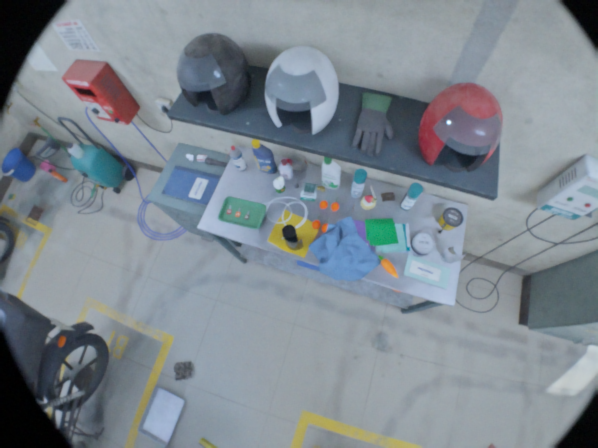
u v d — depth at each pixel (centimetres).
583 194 100.1
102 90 134.5
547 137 95.5
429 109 83.6
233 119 101.0
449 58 83.3
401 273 138.8
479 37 74.0
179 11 95.2
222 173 180.1
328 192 156.2
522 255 185.8
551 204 113.0
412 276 137.2
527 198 130.7
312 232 147.8
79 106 186.2
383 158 93.1
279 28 92.2
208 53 84.7
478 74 84.6
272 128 98.9
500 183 128.2
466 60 81.8
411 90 99.3
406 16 76.0
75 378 163.3
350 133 97.1
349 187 156.9
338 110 101.0
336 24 85.1
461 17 70.8
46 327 125.6
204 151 186.8
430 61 86.5
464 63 83.0
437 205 151.4
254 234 148.5
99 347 188.3
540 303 186.7
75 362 173.9
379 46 87.7
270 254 211.3
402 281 137.4
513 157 110.8
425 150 87.6
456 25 73.4
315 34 90.6
